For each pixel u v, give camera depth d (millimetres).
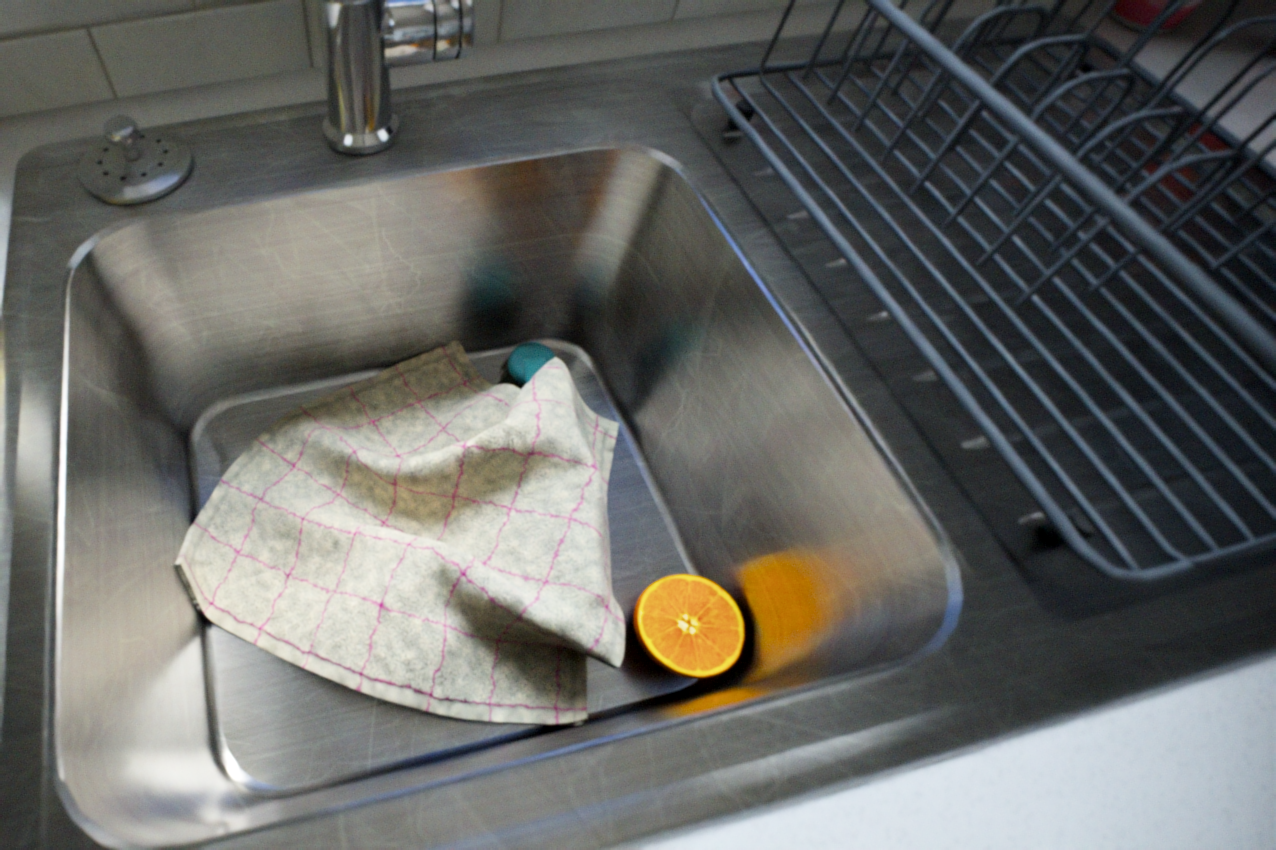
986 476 276
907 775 217
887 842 208
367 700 397
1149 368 303
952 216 317
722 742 221
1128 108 376
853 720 224
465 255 433
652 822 209
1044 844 206
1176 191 366
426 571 378
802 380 312
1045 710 222
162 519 392
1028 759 218
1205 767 215
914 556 268
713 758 219
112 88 411
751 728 223
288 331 458
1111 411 288
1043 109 267
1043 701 224
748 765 217
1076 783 214
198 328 436
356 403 499
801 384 313
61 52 385
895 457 274
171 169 364
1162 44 438
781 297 319
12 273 334
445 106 400
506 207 406
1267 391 296
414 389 504
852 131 362
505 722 390
